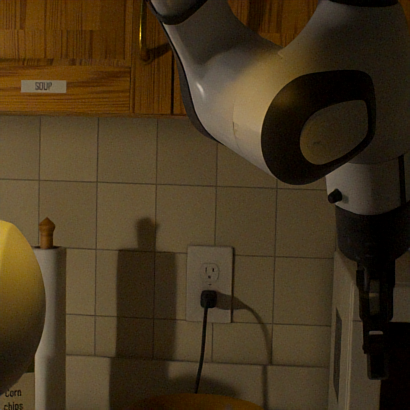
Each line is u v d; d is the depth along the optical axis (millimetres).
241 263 1653
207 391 1659
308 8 1302
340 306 1435
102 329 1680
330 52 770
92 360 1673
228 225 1651
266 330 1656
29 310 550
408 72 808
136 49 1324
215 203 1651
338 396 1404
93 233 1672
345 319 1336
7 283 537
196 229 1656
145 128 1653
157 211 1660
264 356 1659
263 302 1654
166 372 1663
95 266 1675
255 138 770
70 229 1675
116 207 1666
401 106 811
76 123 1663
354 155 792
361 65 781
